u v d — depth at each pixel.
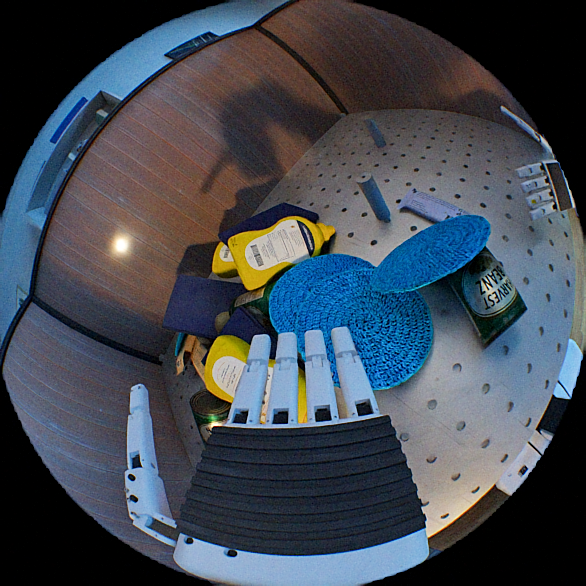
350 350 0.134
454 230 0.194
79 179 0.278
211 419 0.257
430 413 0.182
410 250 0.249
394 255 0.278
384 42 0.175
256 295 0.348
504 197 0.185
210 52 0.264
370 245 0.336
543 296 0.113
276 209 0.495
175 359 0.599
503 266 0.176
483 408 0.137
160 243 0.527
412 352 0.211
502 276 0.132
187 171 0.480
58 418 0.151
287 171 0.650
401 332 0.230
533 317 0.123
